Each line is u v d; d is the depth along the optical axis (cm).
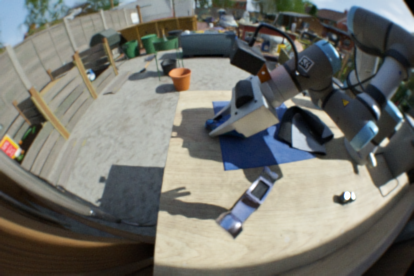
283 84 19.4
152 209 94.6
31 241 5.2
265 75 20.4
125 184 107.3
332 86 17.7
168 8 488.6
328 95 18.4
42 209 78.4
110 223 84.5
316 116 35.9
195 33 249.2
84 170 114.8
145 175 113.1
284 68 18.8
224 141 33.2
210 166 29.2
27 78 103.9
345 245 13.1
